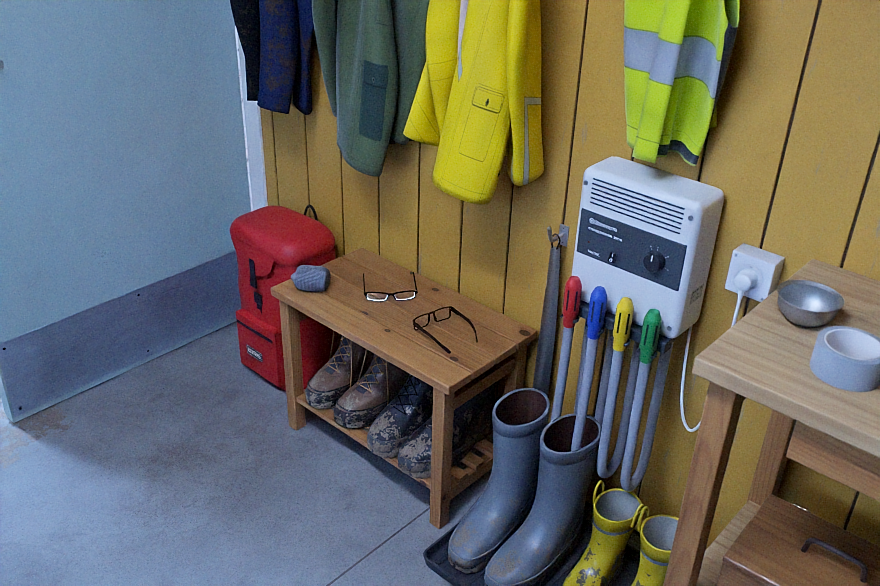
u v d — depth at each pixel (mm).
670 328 1709
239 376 2665
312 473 2301
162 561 2028
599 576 1927
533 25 1713
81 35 2173
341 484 2268
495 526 2023
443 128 1835
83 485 2237
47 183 2246
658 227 1646
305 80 2273
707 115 1558
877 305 1436
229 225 2745
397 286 2268
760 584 1460
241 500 2207
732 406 1306
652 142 1599
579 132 1830
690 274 1654
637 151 1622
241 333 2597
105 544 2068
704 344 1810
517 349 2065
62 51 2152
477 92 1747
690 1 1453
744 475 1862
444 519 2137
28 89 2123
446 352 2010
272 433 2437
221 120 2579
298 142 2502
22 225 2236
